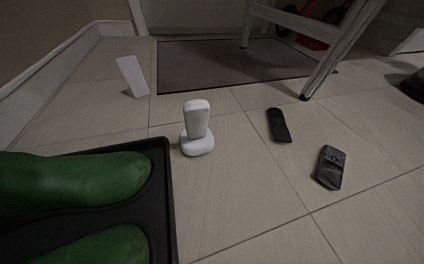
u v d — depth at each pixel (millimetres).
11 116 323
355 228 239
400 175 314
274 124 386
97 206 221
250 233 225
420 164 336
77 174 208
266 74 611
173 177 281
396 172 318
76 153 274
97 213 230
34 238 205
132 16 825
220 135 364
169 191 235
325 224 240
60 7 556
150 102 441
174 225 203
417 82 543
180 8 861
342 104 494
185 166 299
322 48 922
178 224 228
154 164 266
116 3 766
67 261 152
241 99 481
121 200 225
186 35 968
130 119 385
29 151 302
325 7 1119
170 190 236
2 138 300
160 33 924
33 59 408
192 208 245
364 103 506
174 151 323
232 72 606
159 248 205
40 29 449
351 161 332
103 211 227
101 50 704
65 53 525
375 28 922
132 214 232
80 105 413
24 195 173
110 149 289
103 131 351
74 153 273
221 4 906
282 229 232
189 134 276
